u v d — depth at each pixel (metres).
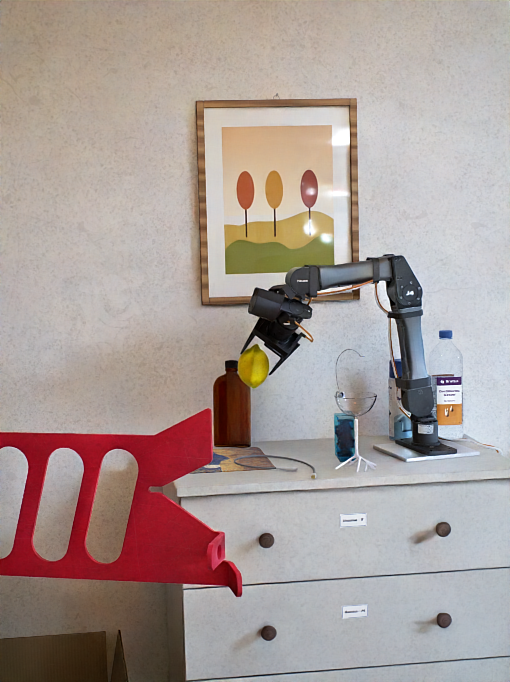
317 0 3.314
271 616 2.966
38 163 3.257
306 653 2.987
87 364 3.328
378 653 3.013
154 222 3.314
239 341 3.379
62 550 3.370
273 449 3.286
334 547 2.970
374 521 2.977
